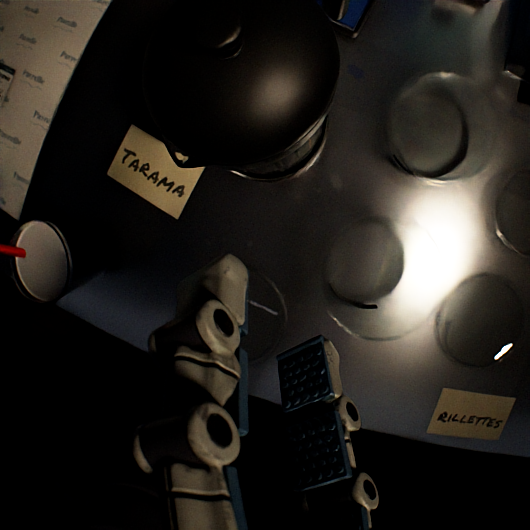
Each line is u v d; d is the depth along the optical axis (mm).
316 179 387
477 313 401
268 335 385
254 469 1273
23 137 351
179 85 183
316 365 153
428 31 395
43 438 1196
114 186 371
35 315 1201
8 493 1165
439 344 398
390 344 394
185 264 378
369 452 1306
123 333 372
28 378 1195
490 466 1346
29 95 346
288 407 146
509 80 403
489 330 403
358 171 390
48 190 364
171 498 67
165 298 376
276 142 200
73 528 1199
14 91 339
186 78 182
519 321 405
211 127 189
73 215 367
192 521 64
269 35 184
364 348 392
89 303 369
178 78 183
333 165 388
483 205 401
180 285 129
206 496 69
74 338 1217
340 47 388
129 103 371
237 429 86
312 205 387
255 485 1273
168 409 84
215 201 380
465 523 1343
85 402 1218
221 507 67
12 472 338
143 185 372
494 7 401
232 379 97
